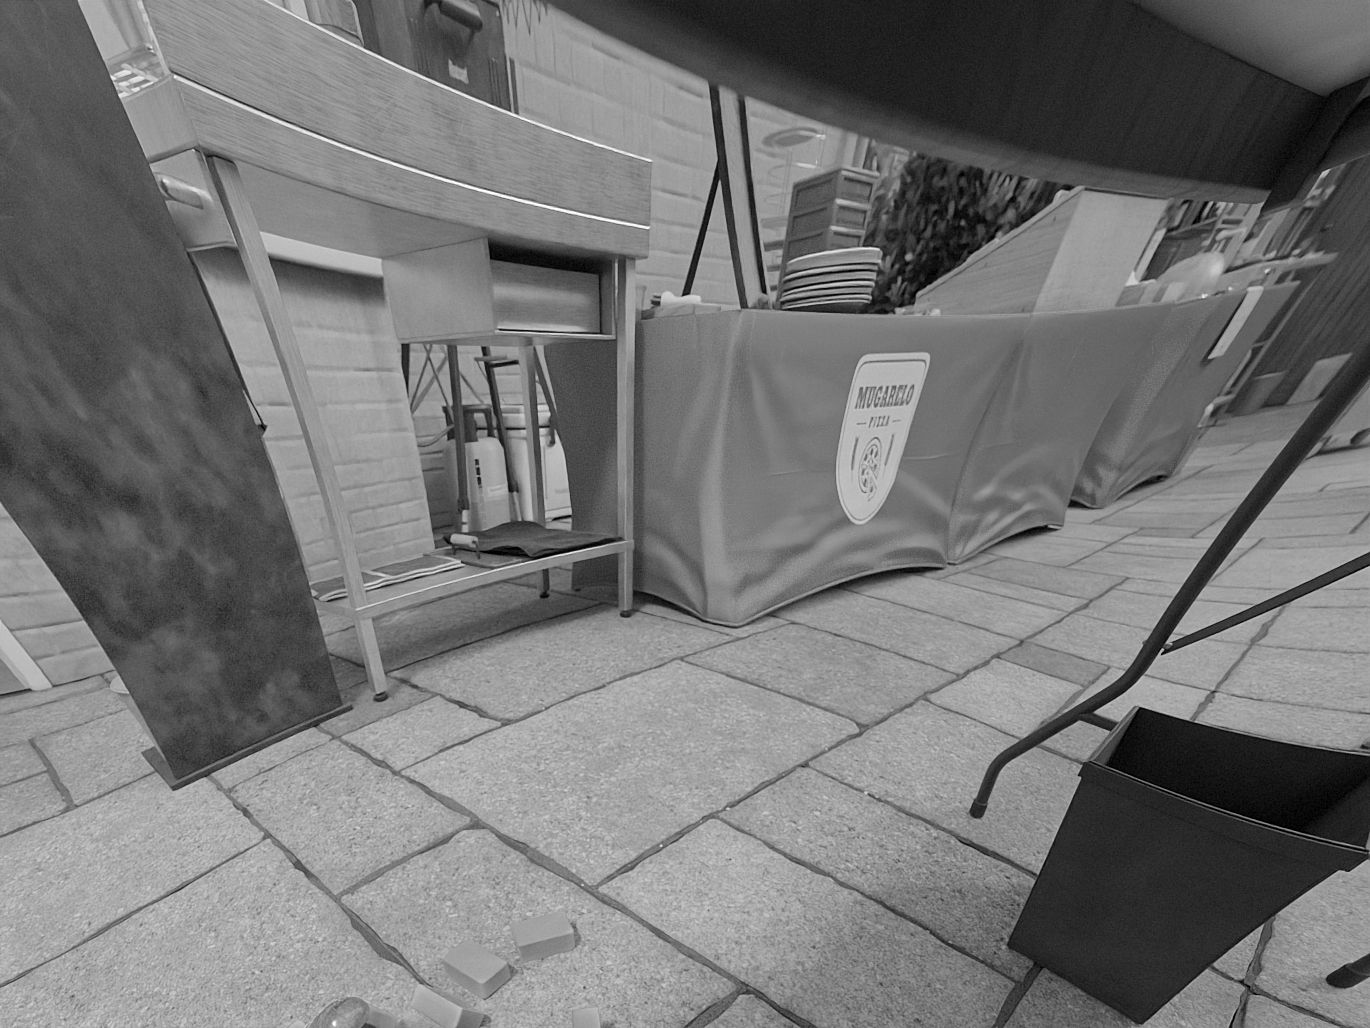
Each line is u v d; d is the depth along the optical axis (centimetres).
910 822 112.4
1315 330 748.3
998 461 248.4
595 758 126.7
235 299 168.0
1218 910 65.0
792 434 157.6
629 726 136.4
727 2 20.7
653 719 138.8
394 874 103.0
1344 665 173.9
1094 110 36.2
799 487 171.6
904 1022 81.8
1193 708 156.6
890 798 117.6
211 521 105.3
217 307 166.4
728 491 156.7
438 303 126.0
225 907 99.4
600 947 91.0
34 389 87.1
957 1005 83.6
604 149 115.7
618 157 117.8
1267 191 59.6
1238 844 60.1
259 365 176.0
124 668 108.2
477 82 196.6
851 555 203.2
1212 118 45.7
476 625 191.7
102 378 90.1
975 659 175.8
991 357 202.6
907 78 26.5
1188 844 63.5
